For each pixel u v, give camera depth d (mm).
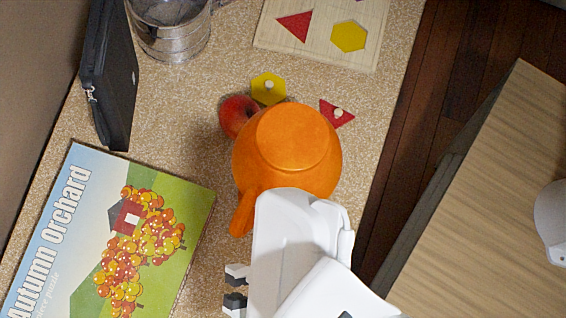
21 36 922
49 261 1004
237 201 1060
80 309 992
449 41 1842
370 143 1065
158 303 989
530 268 1201
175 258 997
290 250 534
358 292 464
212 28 1102
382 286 1608
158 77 1094
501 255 1207
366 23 1080
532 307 1192
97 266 1000
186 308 1041
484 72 1826
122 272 997
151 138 1080
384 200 1788
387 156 1804
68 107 1093
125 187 1014
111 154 1079
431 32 1848
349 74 1082
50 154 1083
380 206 1786
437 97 1821
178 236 1001
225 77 1089
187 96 1087
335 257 512
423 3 1095
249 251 1049
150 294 991
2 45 878
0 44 872
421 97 1823
